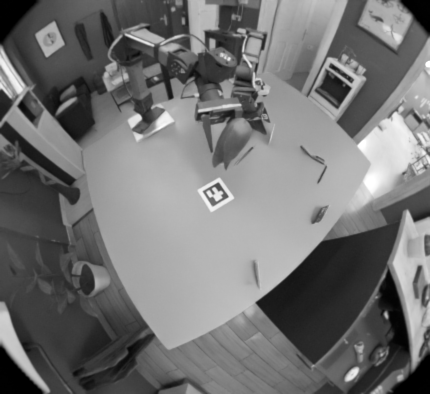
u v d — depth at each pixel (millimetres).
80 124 1378
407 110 2435
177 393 495
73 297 448
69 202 1236
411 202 784
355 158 640
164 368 734
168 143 620
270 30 1198
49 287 439
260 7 899
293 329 350
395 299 288
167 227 493
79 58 1284
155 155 597
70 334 438
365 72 678
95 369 235
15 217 466
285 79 2227
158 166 578
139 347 618
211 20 2013
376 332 285
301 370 694
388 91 589
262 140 638
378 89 670
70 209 1252
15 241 417
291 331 347
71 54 1104
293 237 488
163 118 661
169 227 493
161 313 384
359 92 867
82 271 843
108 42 1347
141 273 431
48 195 1032
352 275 363
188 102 729
